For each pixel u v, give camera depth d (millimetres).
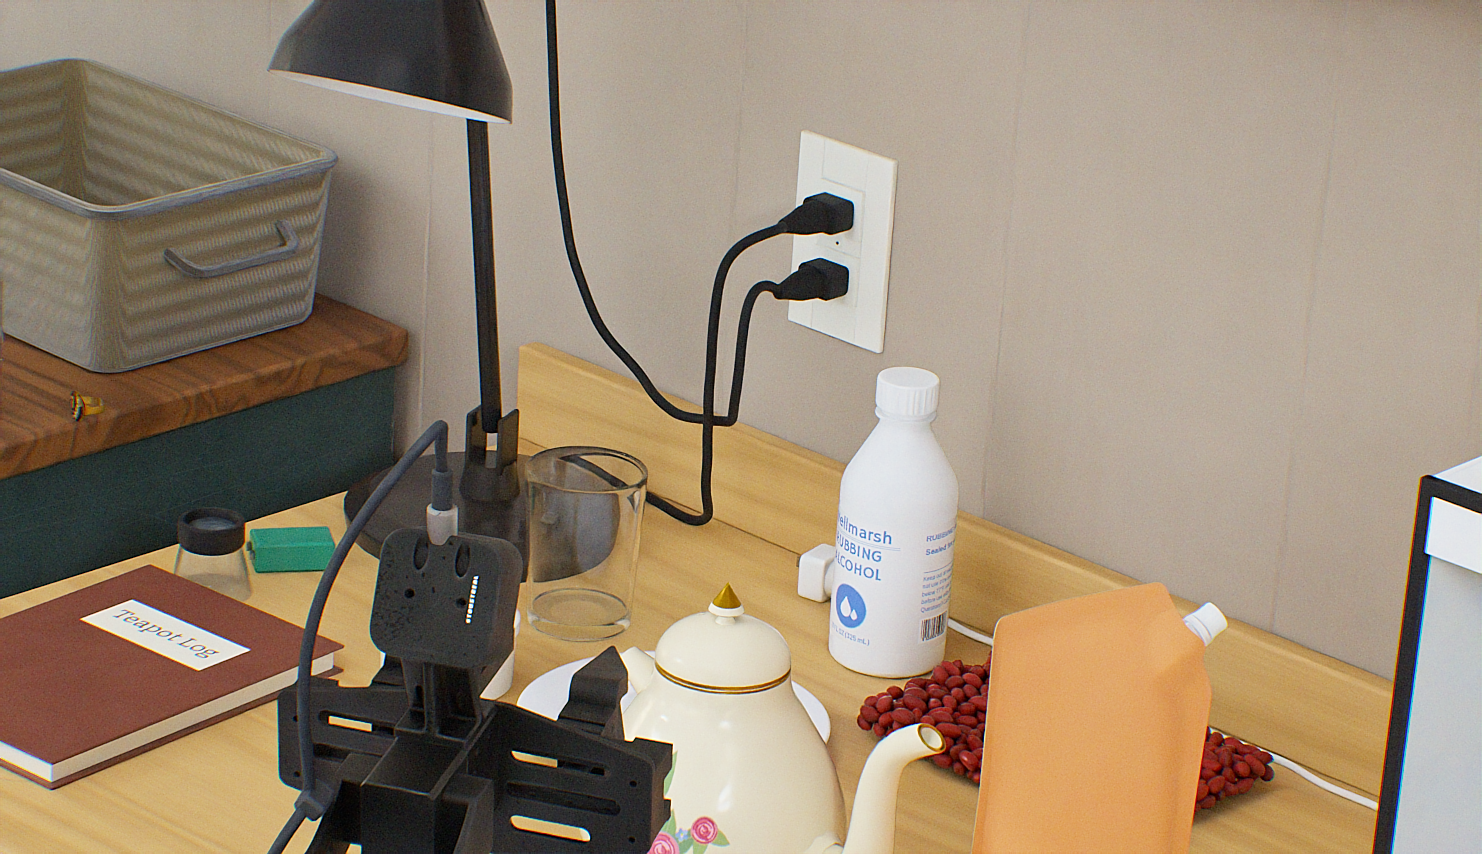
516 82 2643
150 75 2884
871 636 2380
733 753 2061
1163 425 2354
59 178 2873
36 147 2853
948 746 2270
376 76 2256
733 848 2058
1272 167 2264
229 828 2175
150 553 2489
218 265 2625
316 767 1674
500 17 2640
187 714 2273
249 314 2695
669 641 2077
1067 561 2405
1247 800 2277
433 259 2732
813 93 2476
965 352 2441
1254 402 2307
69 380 2622
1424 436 2236
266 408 2685
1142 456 2369
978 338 2432
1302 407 2286
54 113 2858
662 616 2451
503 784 1651
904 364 2475
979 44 2382
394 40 2262
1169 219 2319
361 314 2761
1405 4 2183
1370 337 2245
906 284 2460
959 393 2451
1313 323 2269
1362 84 2213
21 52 2975
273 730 2283
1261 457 2313
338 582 2467
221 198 2640
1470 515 1824
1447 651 1887
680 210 2571
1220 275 2304
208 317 2670
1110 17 2315
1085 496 2404
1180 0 2280
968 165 2408
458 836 1592
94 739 2223
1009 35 2366
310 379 2691
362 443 2756
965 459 2460
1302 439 2291
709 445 2500
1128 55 2312
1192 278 2317
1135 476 2376
